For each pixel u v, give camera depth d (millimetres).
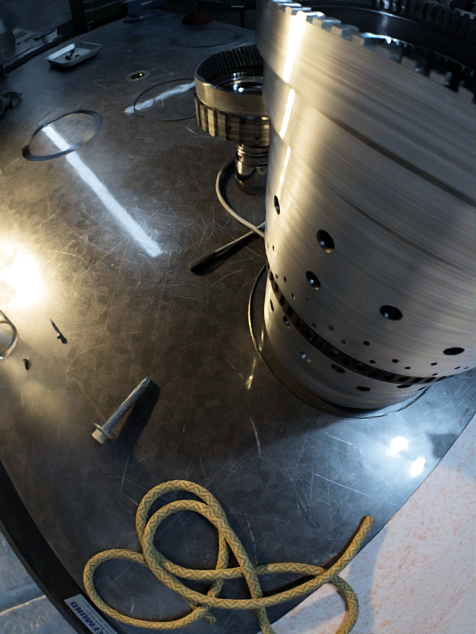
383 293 171
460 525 325
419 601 283
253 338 434
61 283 473
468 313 152
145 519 333
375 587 300
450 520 329
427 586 292
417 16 193
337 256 177
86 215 533
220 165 584
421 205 113
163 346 431
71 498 344
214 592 292
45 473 355
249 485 358
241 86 458
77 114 687
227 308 456
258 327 443
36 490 345
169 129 638
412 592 291
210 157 594
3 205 555
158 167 583
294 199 184
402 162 103
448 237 115
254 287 470
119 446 375
